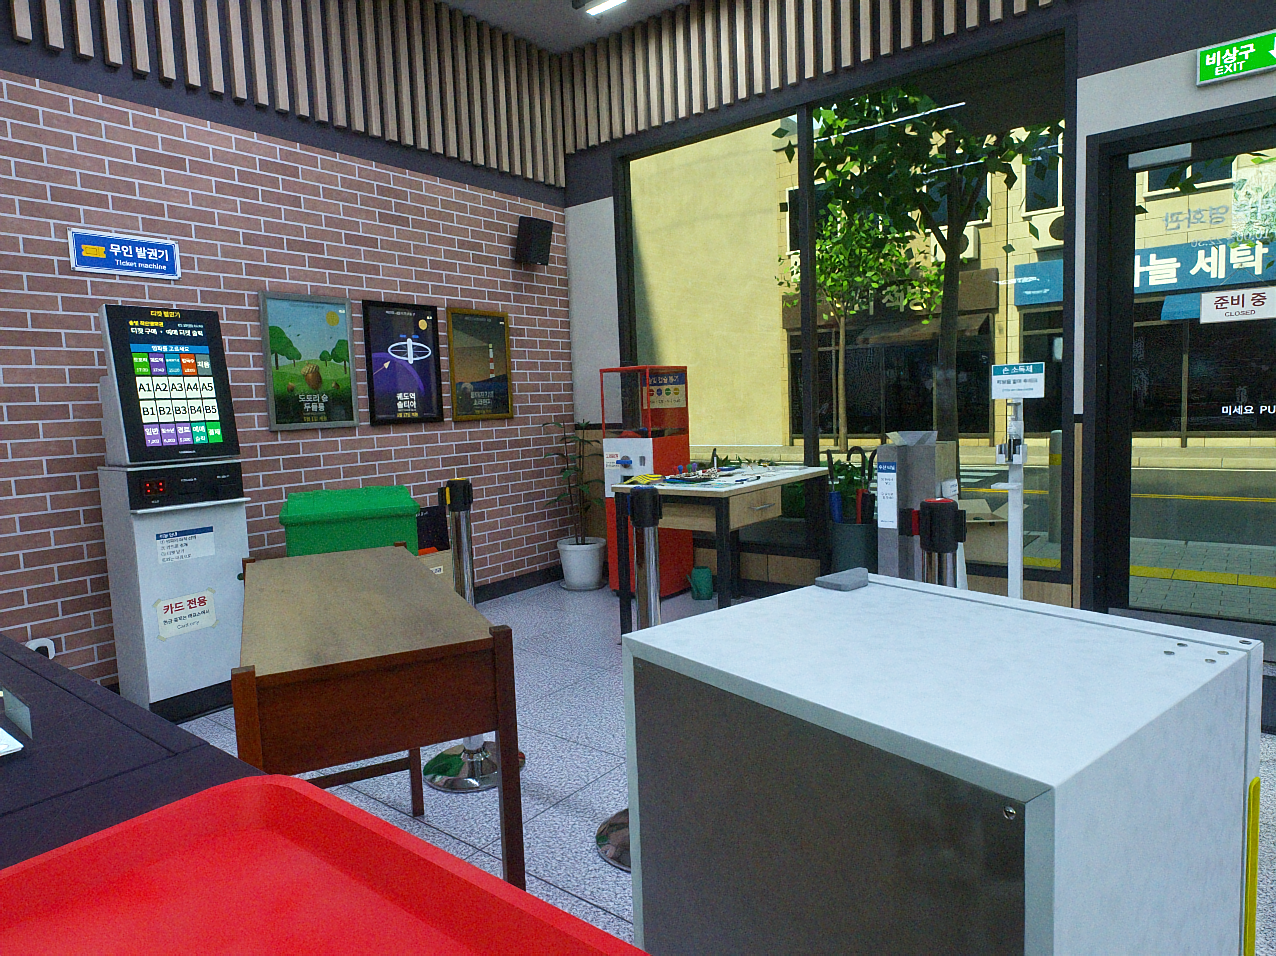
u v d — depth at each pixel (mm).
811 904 702
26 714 543
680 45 4355
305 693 1134
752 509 3424
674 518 3459
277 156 3566
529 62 4757
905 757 610
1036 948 539
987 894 565
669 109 4438
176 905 353
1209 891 724
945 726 619
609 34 4647
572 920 306
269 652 1207
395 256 4065
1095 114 3220
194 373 2984
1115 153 3190
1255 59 2868
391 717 1189
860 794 648
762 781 738
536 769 2440
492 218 4572
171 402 2911
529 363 4832
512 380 4725
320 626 1345
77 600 2998
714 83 4251
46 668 717
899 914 627
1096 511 3351
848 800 658
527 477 4842
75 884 365
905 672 742
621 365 4404
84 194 2985
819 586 1089
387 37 3951
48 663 732
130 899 359
